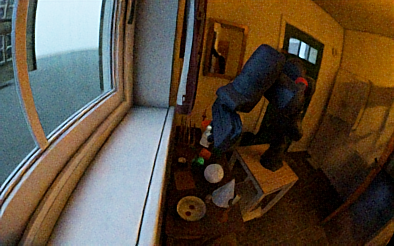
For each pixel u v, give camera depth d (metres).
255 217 0.968
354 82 0.904
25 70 0.102
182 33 0.981
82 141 0.251
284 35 1.264
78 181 0.209
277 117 0.775
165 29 0.425
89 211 0.161
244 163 0.905
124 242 0.131
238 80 0.316
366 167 0.584
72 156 0.214
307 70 1.433
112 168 0.259
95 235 0.127
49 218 0.106
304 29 1.152
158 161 0.300
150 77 0.504
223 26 1.293
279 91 0.302
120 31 0.350
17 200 0.066
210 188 0.605
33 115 0.127
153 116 0.483
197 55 0.368
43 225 0.088
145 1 0.376
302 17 1.095
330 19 0.966
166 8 0.390
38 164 0.125
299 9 1.051
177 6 0.386
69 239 0.102
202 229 0.413
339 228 0.476
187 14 0.425
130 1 0.327
